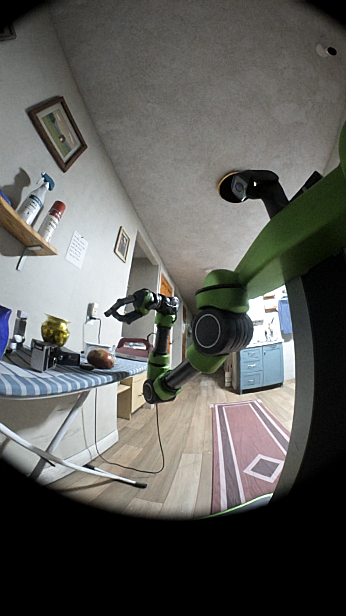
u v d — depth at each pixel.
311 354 0.221
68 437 0.315
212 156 1.179
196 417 1.171
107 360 0.443
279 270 0.291
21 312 0.360
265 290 0.405
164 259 2.654
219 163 1.228
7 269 0.397
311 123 0.765
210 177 1.354
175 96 0.795
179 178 1.380
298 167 1.131
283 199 0.308
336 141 0.785
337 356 0.160
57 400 0.412
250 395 1.638
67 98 0.604
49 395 0.163
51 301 0.600
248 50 0.456
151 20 0.322
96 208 1.041
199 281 3.465
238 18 0.264
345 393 0.099
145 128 0.995
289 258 0.249
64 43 0.328
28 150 0.460
